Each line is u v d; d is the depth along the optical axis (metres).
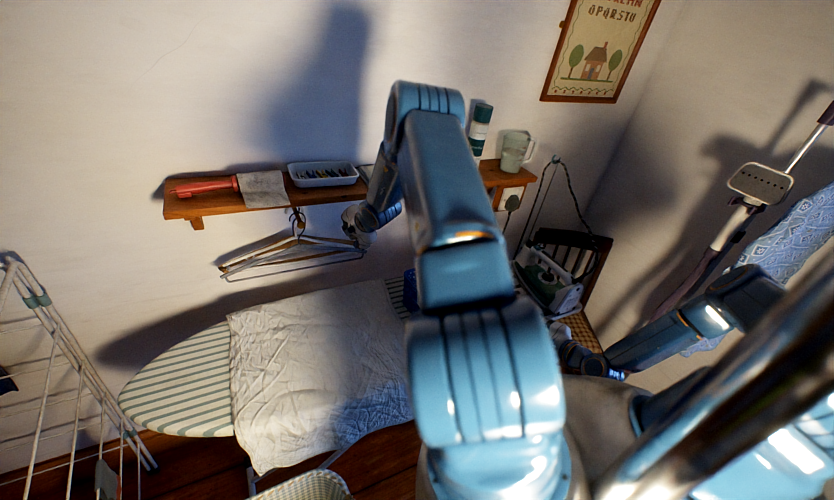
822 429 0.318
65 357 1.048
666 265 1.522
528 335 0.258
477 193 0.364
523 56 1.137
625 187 1.625
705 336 0.666
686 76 1.345
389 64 0.968
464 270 0.302
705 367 0.425
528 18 1.069
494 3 0.997
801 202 0.799
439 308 0.296
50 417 1.144
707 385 0.259
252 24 0.788
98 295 0.985
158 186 0.894
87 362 0.991
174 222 0.961
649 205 1.544
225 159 0.926
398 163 0.454
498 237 0.331
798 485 0.328
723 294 0.610
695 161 1.365
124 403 0.755
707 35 1.269
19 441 1.145
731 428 0.246
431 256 0.314
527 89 1.219
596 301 1.864
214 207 0.819
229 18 0.765
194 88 0.810
